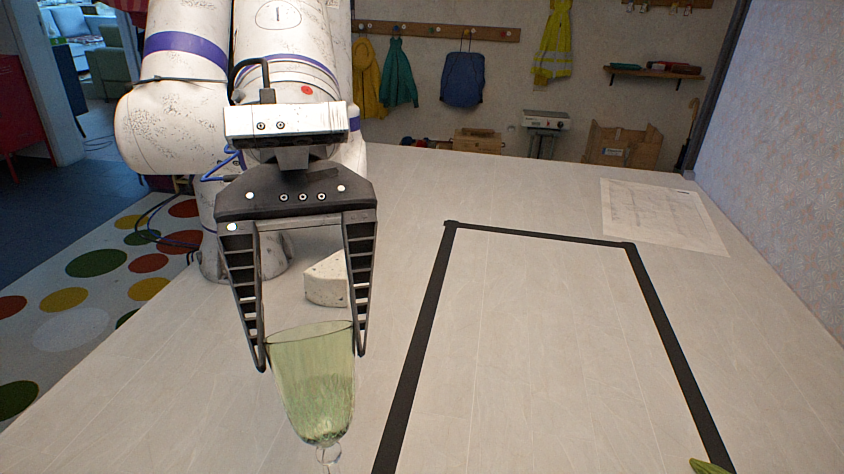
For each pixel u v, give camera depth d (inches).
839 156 35.54
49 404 26.11
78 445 23.97
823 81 38.31
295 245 42.51
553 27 105.46
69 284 91.95
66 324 81.75
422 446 24.85
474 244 43.98
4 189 129.21
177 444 24.31
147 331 31.74
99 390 27.16
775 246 42.13
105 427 24.99
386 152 65.63
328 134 13.56
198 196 34.56
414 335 32.52
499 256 42.25
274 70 15.65
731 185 51.18
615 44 108.44
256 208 14.35
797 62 42.06
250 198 14.44
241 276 13.99
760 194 45.47
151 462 23.35
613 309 36.02
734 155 51.31
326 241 43.36
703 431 26.32
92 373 28.26
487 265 40.85
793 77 42.40
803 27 41.74
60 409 25.86
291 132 13.22
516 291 37.61
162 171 21.50
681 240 46.27
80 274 95.06
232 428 25.33
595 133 110.93
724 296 38.11
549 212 50.72
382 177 57.52
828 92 37.57
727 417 27.26
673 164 120.13
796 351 32.53
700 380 29.79
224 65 22.95
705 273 41.10
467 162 63.40
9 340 77.63
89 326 81.57
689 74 103.89
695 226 49.13
